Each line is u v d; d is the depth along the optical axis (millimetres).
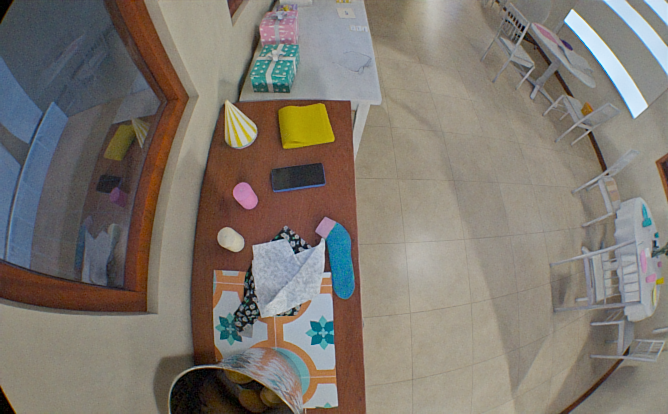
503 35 2912
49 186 1246
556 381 1247
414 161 1765
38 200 1145
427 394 1218
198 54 530
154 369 319
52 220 1156
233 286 573
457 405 1192
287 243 618
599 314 1490
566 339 1391
